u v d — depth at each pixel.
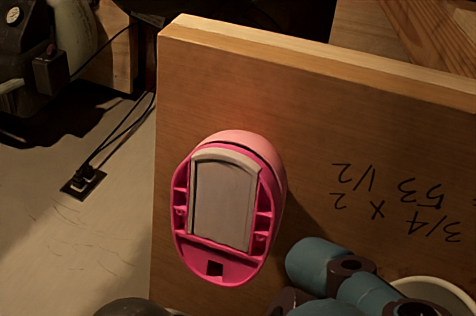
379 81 0.200
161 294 0.394
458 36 0.366
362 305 0.112
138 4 0.697
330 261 0.136
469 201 0.189
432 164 0.194
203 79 0.259
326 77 0.211
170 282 0.376
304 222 0.259
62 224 0.994
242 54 0.236
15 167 1.174
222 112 0.261
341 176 0.230
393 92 0.193
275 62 0.226
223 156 0.209
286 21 1.049
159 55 0.270
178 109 0.281
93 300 0.821
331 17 0.975
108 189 1.078
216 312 0.357
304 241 0.152
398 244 0.224
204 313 0.368
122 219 0.992
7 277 0.881
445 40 0.393
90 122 1.319
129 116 1.328
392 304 0.104
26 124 1.337
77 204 1.044
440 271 0.214
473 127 0.175
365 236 0.236
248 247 0.215
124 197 1.050
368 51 0.681
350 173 0.226
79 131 1.286
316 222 0.254
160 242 0.357
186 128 0.284
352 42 0.692
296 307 0.074
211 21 0.273
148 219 0.985
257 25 1.096
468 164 0.182
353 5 0.664
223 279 0.232
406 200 0.211
